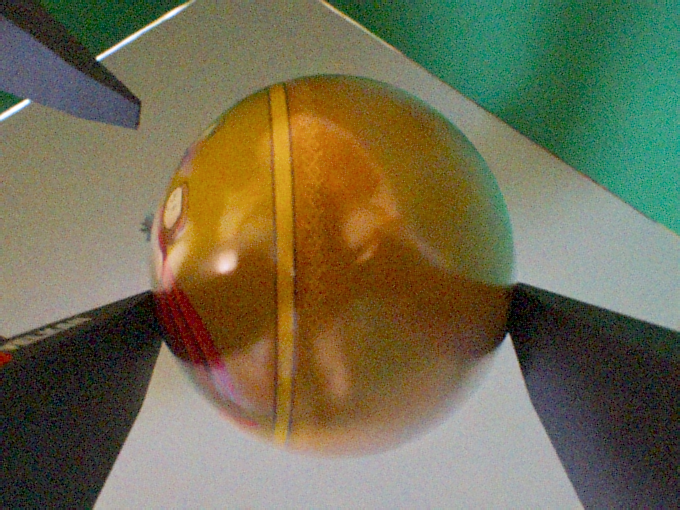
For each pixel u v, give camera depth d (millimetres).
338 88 74
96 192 577
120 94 127
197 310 75
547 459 411
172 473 432
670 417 59
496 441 421
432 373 77
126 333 88
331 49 648
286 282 66
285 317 68
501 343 92
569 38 445
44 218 567
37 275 534
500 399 435
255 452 434
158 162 589
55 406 71
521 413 429
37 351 68
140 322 94
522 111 540
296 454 96
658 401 61
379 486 413
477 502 402
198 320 75
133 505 423
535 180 532
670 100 411
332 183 65
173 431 448
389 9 598
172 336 85
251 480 424
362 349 70
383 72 621
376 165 66
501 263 81
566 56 458
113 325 84
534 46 478
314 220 64
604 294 469
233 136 72
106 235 549
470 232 73
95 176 587
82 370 77
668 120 423
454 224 71
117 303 92
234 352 74
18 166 605
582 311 79
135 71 662
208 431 445
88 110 135
